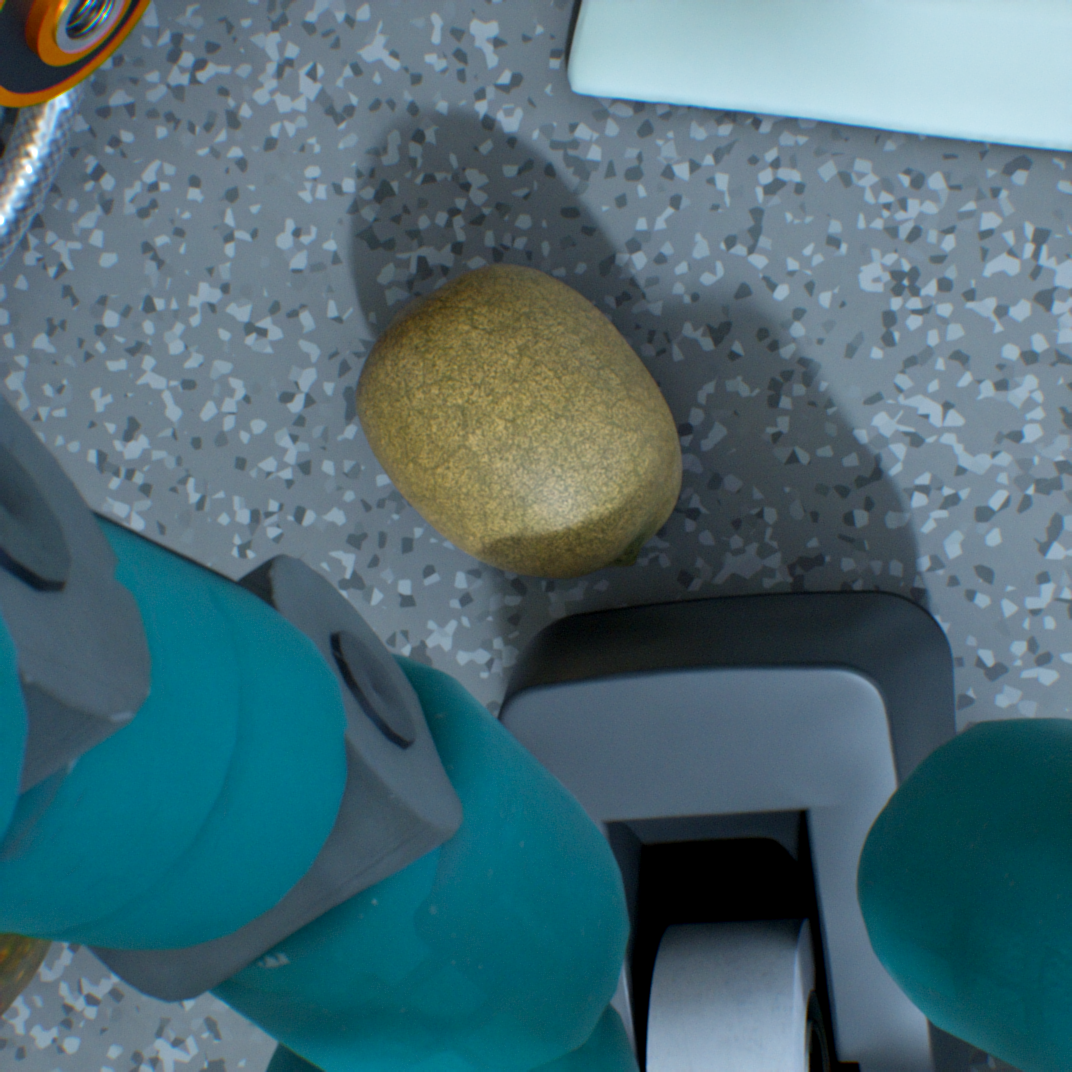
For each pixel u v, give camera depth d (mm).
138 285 367
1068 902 146
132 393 367
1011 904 150
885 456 340
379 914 130
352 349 359
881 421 340
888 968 163
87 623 94
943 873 155
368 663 132
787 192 344
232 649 110
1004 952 150
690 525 346
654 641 296
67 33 331
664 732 283
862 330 341
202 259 365
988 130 332
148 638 101
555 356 307
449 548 355
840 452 341
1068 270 334
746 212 345
